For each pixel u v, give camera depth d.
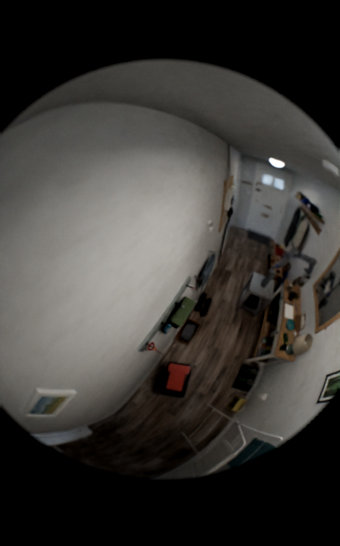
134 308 0.565
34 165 0.096
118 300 0.451
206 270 1.344
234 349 1.555
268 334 1.403
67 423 0.255
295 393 0.306
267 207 2.656
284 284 1.284
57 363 0.259
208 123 0.331
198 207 0.771
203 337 1.778
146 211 0.406
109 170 0.236
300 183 1.246
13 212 0.105
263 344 1.293
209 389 1.222
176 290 0.982
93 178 0.216
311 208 0.850
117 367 0.624
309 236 1.109
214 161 0.739
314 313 0.687
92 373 0.432
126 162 0.259
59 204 0.182
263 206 2.701
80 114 0.086
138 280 0.516
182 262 0.869
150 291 0.635
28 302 0.176
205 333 1.816
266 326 1.461
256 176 2.244
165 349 1.646
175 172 0.440
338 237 0.418
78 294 0.298
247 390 1.051
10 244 0.119
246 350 1.494
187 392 1.244
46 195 0.150
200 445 0.506
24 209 0.123
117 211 0.314
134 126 0.202
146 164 0.312
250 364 1.327
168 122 0.266
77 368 0.344
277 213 2.532
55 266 0.222
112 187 0.267
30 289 0.177
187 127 0.348
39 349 0.202
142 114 0.186
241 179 2.578
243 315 1.888
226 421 0.770
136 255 0.451
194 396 1.186
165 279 0.734
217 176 0.907
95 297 0.353
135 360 0.828
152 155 0.310
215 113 0.198
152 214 0.438
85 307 0.330
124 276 0.436
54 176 0.144
